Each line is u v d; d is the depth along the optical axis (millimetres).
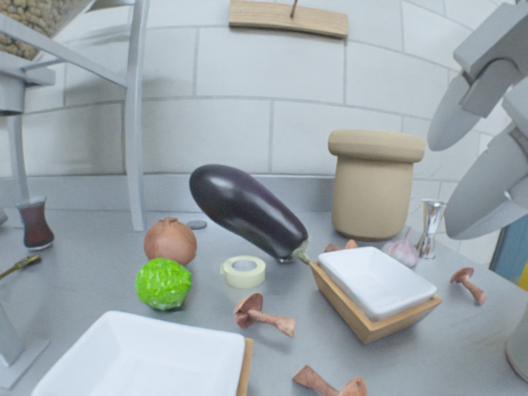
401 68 563
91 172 527
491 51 56
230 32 493
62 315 172
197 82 515
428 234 334
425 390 120
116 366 117
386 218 387
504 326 163
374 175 372
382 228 391
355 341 182
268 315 190
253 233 297
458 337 166
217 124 546
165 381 114
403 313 169
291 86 545
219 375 121
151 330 136
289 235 301
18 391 85
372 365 153
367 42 535
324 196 602
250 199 288
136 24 319
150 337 134
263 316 189
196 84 515
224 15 479
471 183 62
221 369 125
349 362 159
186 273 219
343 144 378
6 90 180
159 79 499
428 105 600
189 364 130
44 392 68
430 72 575
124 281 253
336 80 554
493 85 64
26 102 445
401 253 296
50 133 482
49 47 156
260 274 274
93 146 513
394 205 387
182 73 504
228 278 271
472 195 60
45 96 454
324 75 547
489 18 59
